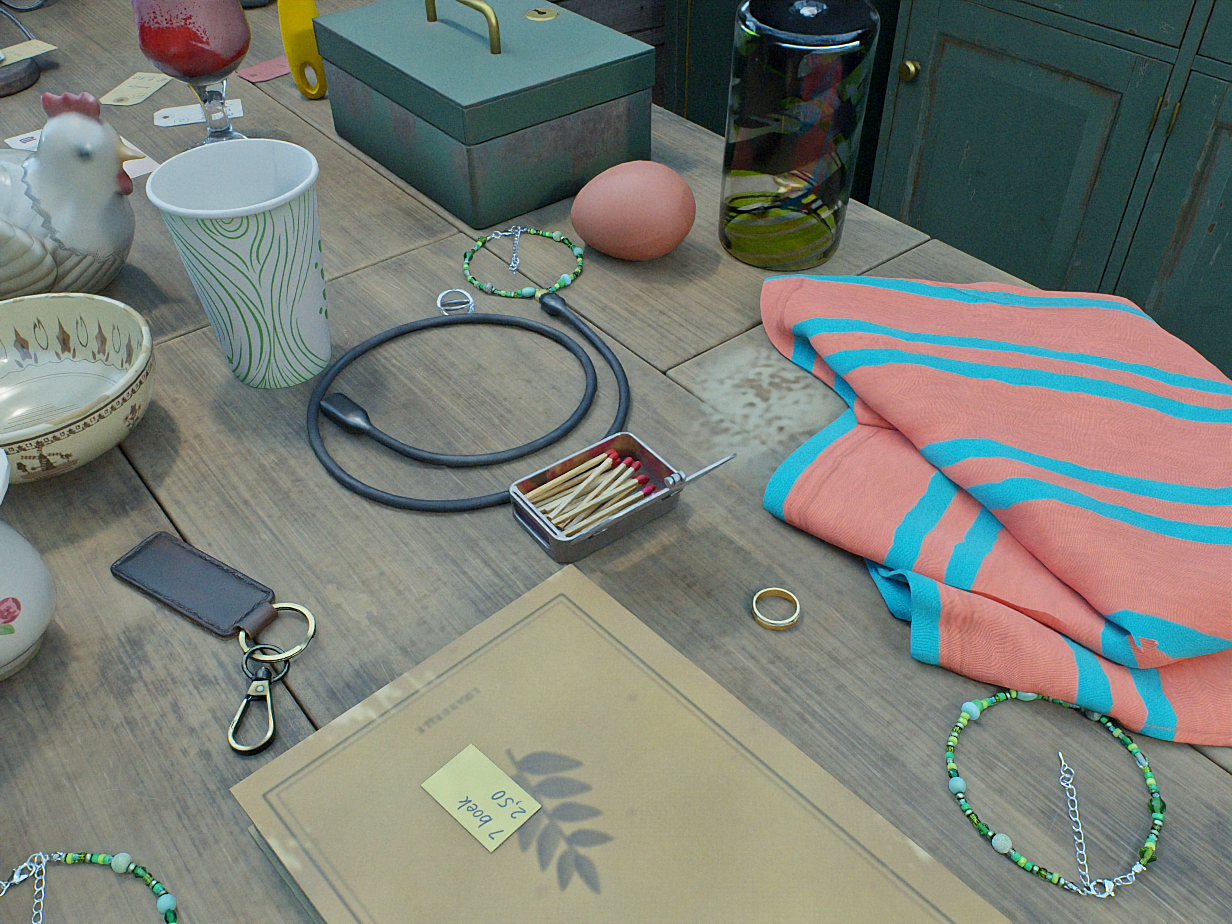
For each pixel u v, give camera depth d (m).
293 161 0.538
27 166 0.577
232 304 0.521
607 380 0.567
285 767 0.358
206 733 0.400
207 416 0.545
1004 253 1.871
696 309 0.618
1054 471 0.459
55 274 0.583
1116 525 0.431
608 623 0.405
